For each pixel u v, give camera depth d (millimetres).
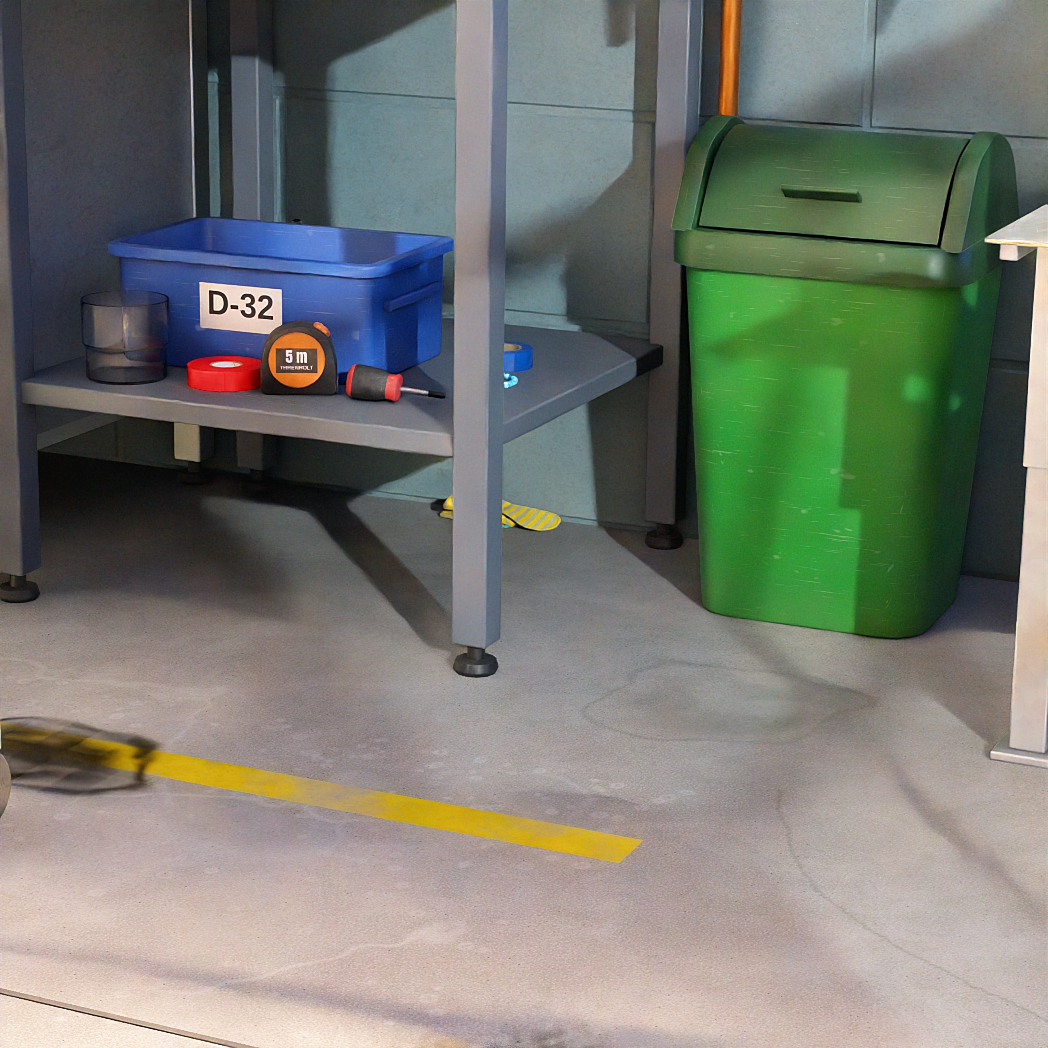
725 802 2109
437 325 2663
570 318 2853
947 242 2388
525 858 1992
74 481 3047
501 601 2622
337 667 2417
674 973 1802
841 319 2441
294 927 1865
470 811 2081
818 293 2442
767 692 2368
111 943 1835
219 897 1914
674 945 1846
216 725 2263
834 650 2488
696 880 1957
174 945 1834
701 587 2604
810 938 1861
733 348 2493
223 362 2550
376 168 2904
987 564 2722
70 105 2705
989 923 1890
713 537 2563
